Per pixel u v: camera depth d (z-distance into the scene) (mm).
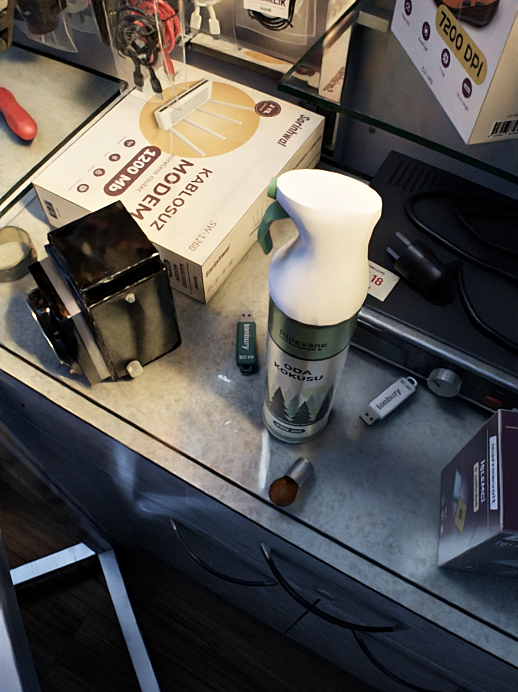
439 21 399
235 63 649
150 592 1356
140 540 1236
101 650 1290
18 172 672
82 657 1281
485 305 508
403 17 449
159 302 470
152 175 569
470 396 507
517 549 366
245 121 610
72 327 437
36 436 796
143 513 832
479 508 379
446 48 400
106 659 1281
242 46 626
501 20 332
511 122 395
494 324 498
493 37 344
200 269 522
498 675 487
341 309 323
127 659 1282
